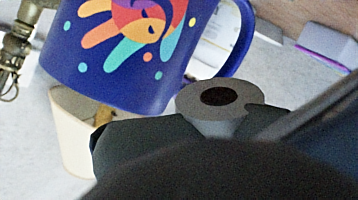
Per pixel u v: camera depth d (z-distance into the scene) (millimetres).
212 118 97
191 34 209
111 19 190
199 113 100
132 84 201
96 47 193
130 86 201
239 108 100
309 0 249
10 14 640
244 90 108
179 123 100
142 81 202
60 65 200
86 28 193
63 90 780
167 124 100
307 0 252
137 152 95
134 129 99
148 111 215
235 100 104
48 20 696
